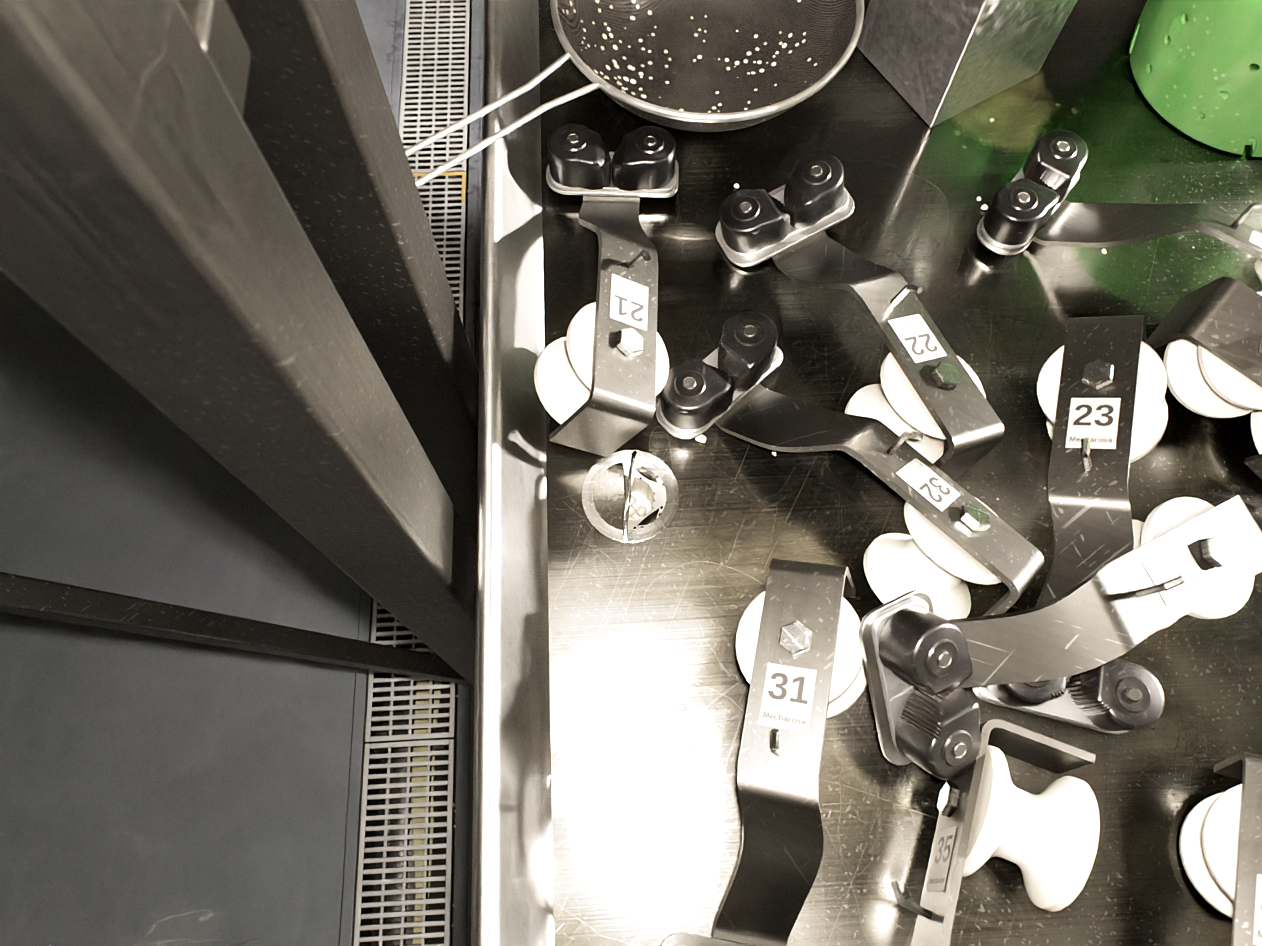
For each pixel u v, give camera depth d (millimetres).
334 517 360
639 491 559
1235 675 495
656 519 524
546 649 495
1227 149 622
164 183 180
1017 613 439
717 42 657
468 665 700
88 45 155
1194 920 450
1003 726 438
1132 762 477
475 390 591
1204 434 548
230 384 251
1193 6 567
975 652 448
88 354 1490
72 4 151
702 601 506
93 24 157
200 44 200
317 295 273
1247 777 420
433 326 464
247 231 221
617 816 465
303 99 316
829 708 464
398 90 1703
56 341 1497
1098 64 654
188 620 777
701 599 507
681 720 483
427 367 503
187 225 190
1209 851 417
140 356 234
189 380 248
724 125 615
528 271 573
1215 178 618
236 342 230
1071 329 506
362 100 336
